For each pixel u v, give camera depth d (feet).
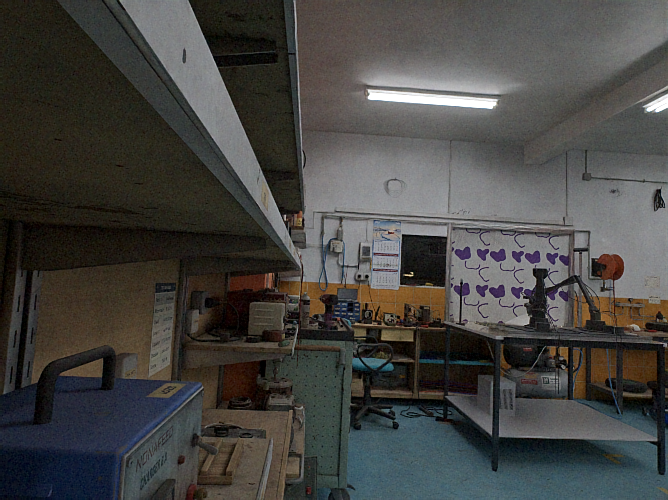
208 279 5.946
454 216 16.469
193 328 4.823
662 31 9.225
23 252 1.995
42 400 0.966
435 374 15.869
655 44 9.713
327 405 7.401
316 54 10.892
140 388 1.297
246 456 1.836
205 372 6.078
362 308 16.072
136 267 3.442
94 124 0.575
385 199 16.452
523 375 14.366
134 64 0.348
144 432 0.960
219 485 1.571
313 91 13.043
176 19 0.371
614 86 11.766
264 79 2.568
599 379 16.429
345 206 16.337
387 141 16.623
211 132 0.517
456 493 8.348
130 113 0.528
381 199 16.443
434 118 14.663
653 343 9.799
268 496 2.750
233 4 1.872
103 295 2.911
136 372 3.248
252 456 1.839
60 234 2.011
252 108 3.020
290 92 2.729
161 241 2.037
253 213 1.136
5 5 0.321
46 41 0.369
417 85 12.302
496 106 13.444
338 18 9.352
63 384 1.297
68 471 0.831
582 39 9.665
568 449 10.998
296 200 6.480
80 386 1.285
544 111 13.634
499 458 10.183
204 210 1.302
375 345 11.807
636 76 11.154
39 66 0.416
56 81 0.448
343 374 7.422
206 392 6.212
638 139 15.649
